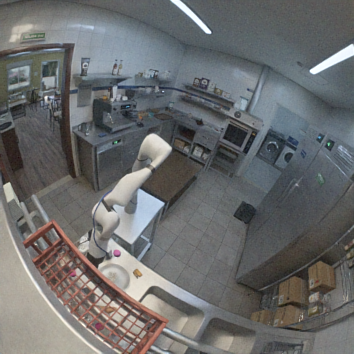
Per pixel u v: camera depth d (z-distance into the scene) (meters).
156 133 3.084
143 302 0.808
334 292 0.550
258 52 1.673
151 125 2.588
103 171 2.102
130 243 0.896
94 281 0.287
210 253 1.921
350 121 1.173
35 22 0.481
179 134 3.597
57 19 0.668
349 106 1.122
